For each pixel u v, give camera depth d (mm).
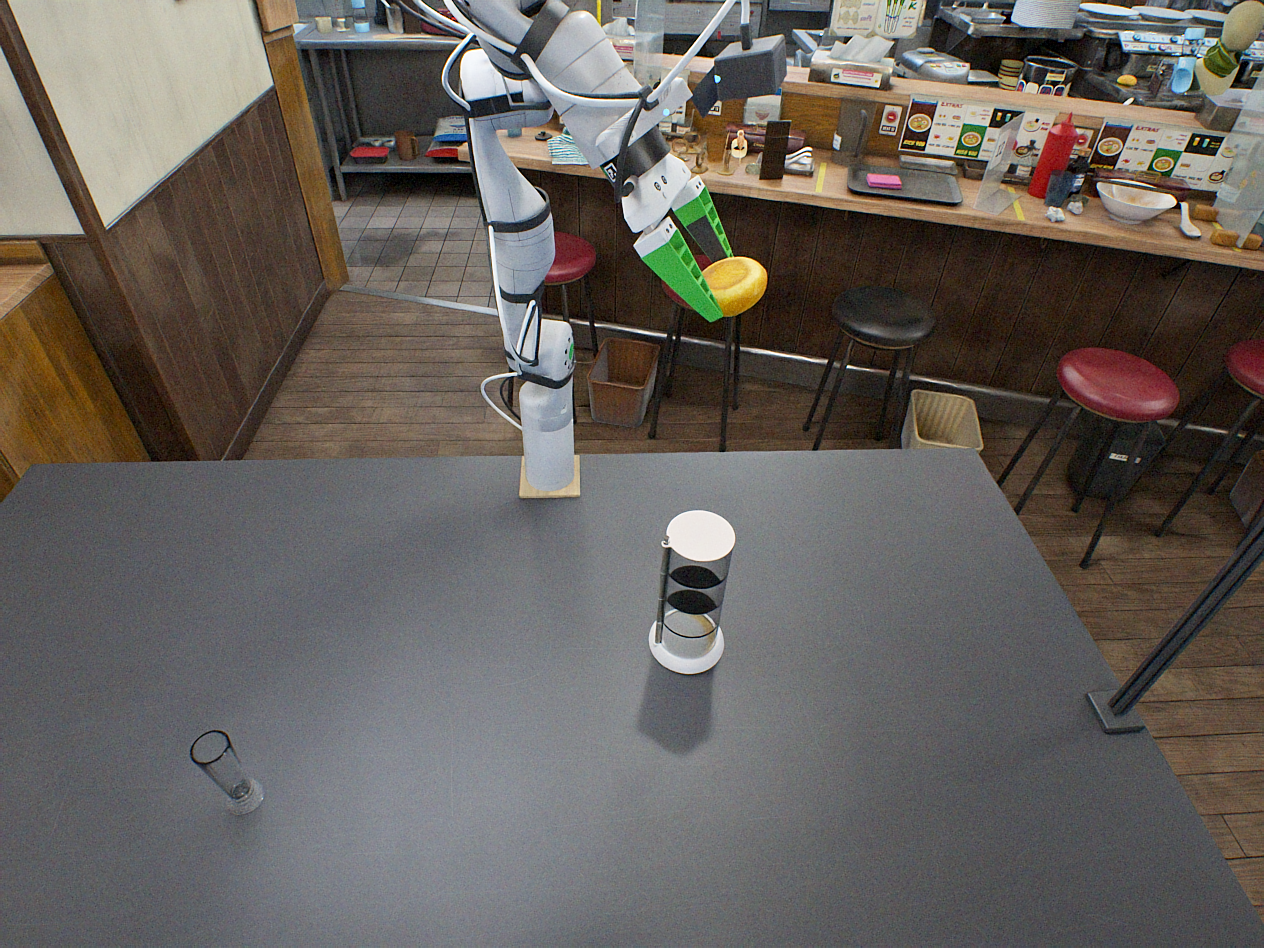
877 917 857
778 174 2207
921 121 2303
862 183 2207
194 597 1179
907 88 2312
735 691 1081
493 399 2846
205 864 879
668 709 1056
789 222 2567
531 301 1101
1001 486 2550
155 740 995
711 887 879
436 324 3249
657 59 2489
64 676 1063
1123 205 1998
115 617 1145
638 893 872
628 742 1017
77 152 1713
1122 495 2478
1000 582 1249
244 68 2560
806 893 876
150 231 2013
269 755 986
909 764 1002
